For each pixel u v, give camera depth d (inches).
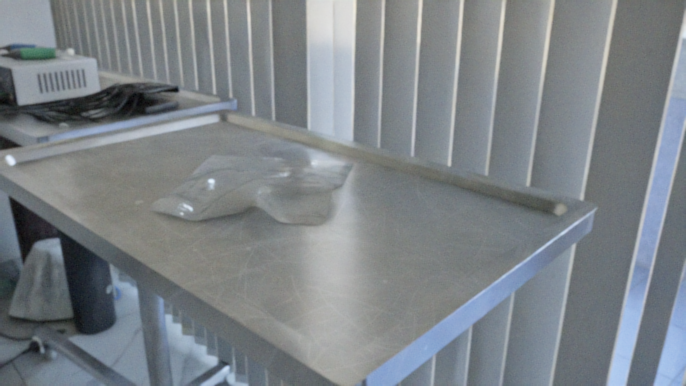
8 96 51.67
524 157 34.81
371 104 42.94
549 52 31.02
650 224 98.19
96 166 34.80
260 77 52.37
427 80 38.09
